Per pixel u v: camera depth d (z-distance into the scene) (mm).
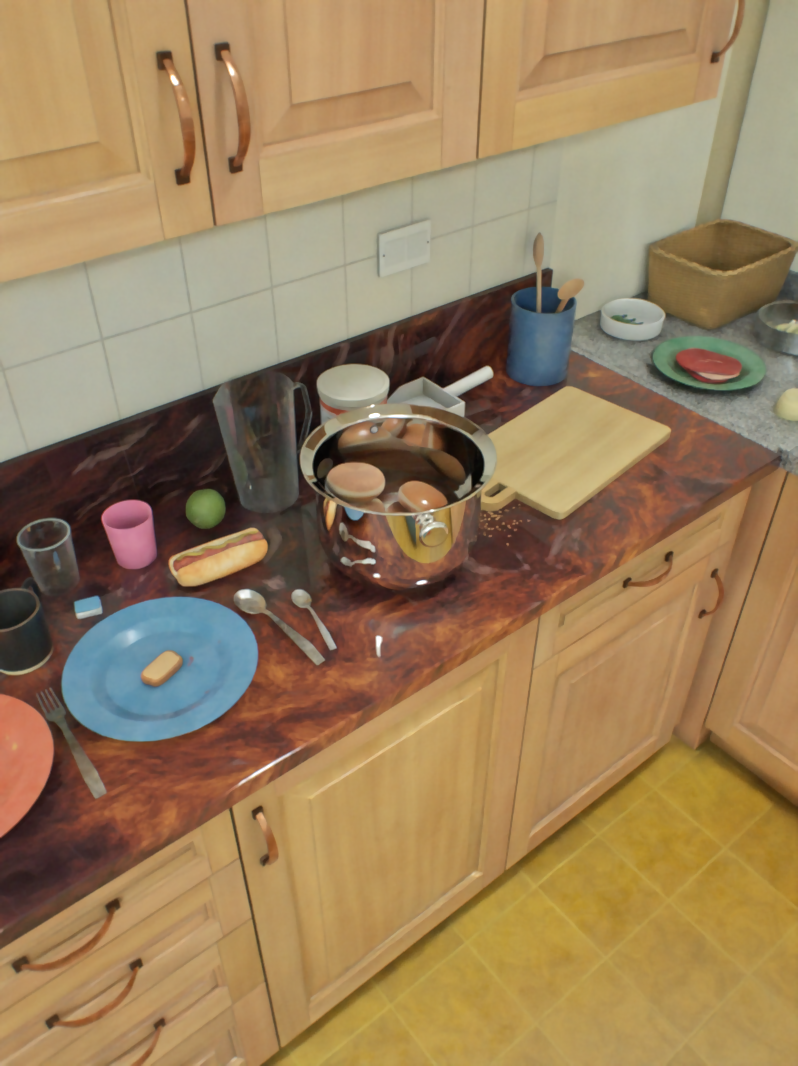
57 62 829
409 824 1470
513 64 1163
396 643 1267
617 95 1312
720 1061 1668
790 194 2065
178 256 1354
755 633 1906
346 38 999
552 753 1716
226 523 1480
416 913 1695
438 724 1361
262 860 1226
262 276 1465
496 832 1721
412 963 1810
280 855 1260
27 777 1071
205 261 1387
